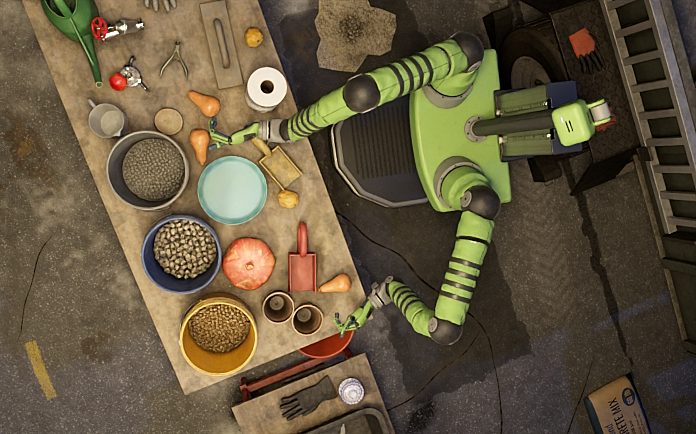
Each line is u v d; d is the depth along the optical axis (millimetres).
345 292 2313
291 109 2216
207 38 2126
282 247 2253
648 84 2360
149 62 2109
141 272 2166
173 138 2147
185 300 2203
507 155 2085
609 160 2591
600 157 2538
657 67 2382
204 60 2143
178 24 2116
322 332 2309
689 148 2269
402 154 2862
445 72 1772
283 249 2254
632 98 2478
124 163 2119
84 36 1977
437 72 1754
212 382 2247
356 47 3040
